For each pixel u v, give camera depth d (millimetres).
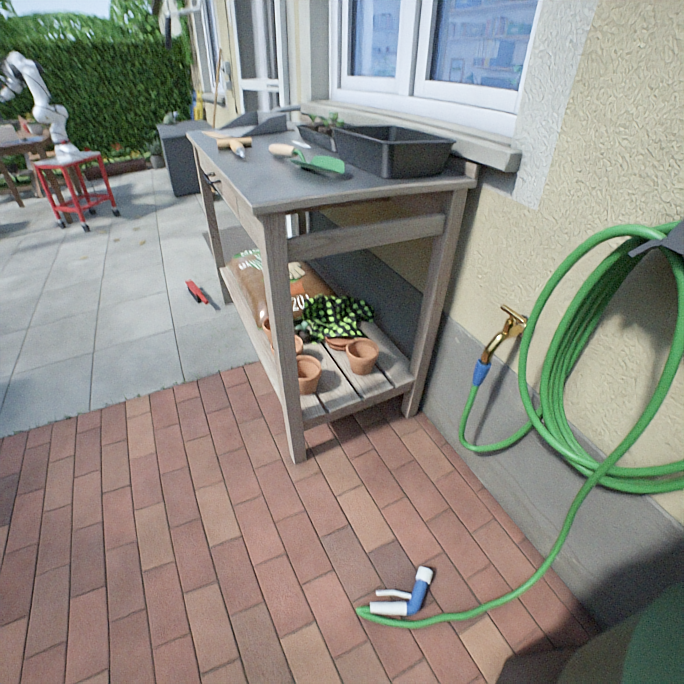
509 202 727
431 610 805
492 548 927
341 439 1225
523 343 625
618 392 611
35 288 1983
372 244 766
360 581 866
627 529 637
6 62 2141
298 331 1336
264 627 769
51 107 2228
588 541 739
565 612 780
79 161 2429
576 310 546
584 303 545
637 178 479
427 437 1235
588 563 749
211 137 1170
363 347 1184
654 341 526
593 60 474
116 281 2037
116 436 1190
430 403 1260
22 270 2175
